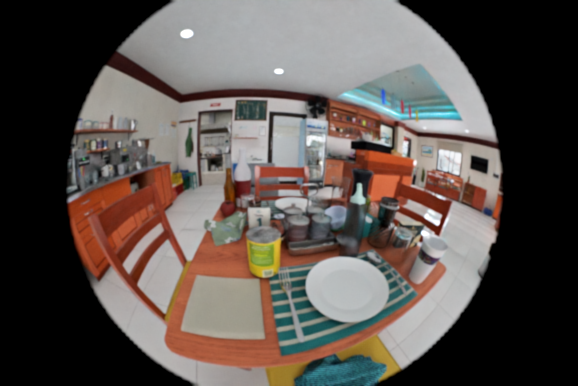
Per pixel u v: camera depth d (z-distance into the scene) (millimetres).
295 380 140
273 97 3464
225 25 883
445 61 503
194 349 95
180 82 2134
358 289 242
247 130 3593
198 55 1398
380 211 473
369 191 2396
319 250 393
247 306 214
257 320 185
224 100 3239
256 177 1072
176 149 3212
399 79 2354
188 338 112
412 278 228
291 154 4028
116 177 845
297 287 273
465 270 529
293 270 326
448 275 648
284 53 1681
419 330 327
